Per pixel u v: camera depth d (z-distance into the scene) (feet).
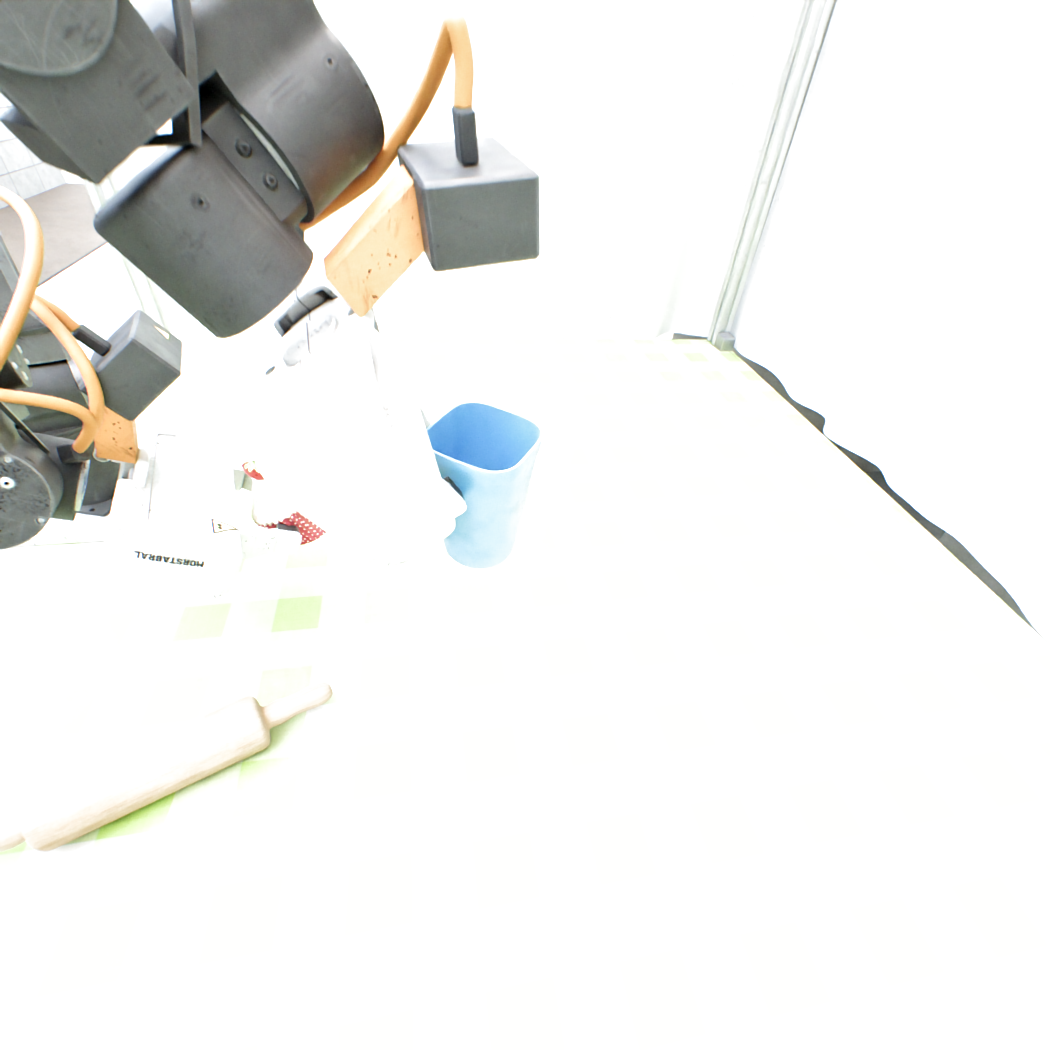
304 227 0.821
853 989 1.089
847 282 2.662
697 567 1.981
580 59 2.656
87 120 0.518
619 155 2.940
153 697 1.437
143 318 1.178
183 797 1.258
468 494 1.054
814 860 1.264
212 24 0.571
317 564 1.843
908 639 1.801
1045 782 1.457
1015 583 1.991
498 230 0.710
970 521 2.172
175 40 0.555
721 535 2.131
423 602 1.754
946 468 2.215
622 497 2.267
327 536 1.950
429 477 0.790
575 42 2.602
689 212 3.170
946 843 1.317
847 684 1.645
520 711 1.490
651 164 3.044
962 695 1.648
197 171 0.607
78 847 1.167
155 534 1.098
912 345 2.347
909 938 1.162
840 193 2.738
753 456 2.599
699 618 1.796
